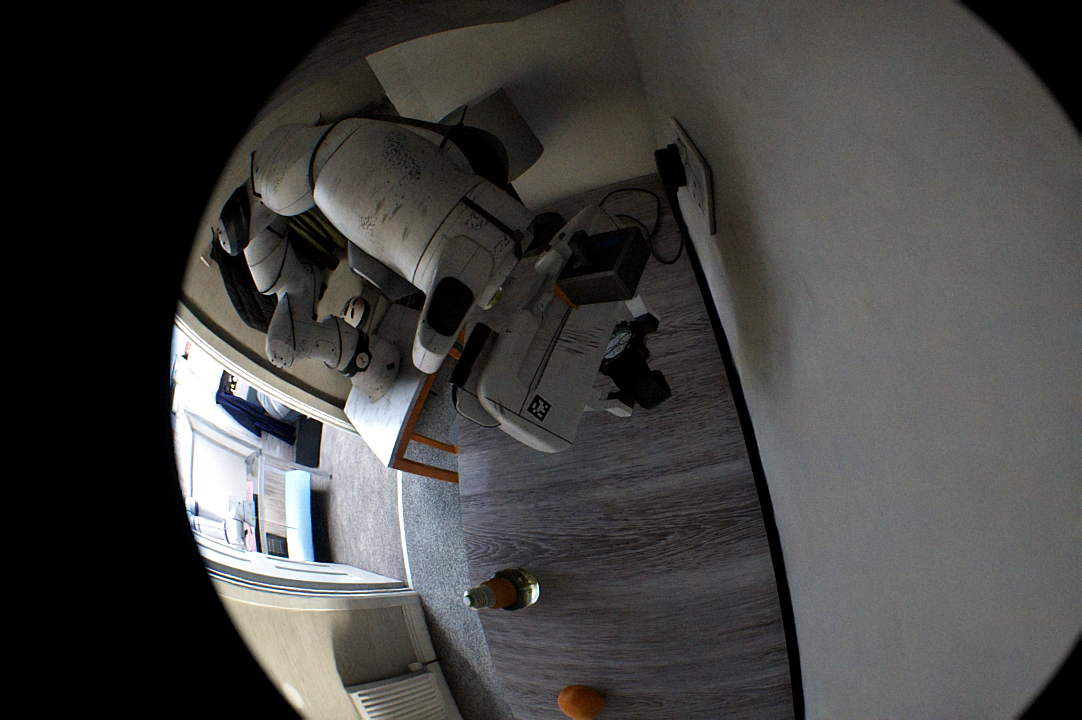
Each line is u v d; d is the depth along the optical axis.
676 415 0.412
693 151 0.243
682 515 0.366
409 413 0.576
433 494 1.313
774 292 0.188
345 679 0.331
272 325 0.249
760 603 0.310
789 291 0.162
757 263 0.204
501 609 0.346
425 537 1.234
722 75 0.117
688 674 0.285
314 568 0.799
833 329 0.122
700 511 0.365
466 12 0.066
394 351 0.621
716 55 0.107
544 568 0.364
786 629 0.360
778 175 0.121
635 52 0.332
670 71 0.207
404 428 0.567
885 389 0.091
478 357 0.182
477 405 0.178
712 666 0.286
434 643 1.000
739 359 0.384
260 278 0.178
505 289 0.551
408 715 0.464
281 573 0.405
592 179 0.612
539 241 0.559
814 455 0.181
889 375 0.087
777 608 0.304
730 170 0.185
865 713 0.082
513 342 0.187
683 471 0.385
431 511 1.282
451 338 0.147
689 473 0.383
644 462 0.397
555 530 0.382
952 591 0.051
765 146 0.119
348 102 0.608
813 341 0.148
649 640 0.312
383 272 0.163
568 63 0.337
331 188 0.086
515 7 0.121
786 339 0.190
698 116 0.198
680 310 0.466
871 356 0.097
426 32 0.061
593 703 0.249
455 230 0.143
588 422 0.428
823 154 0.079
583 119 0.465
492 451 0.436
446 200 0.134
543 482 0.408
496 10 0.101
